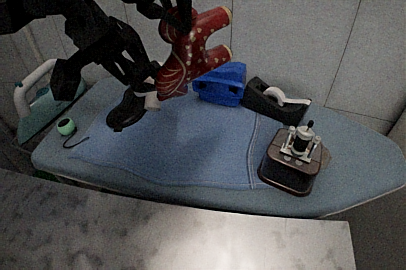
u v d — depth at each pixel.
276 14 0.447
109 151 0.418
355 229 0.727
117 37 0.235
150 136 0.451
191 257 0.276
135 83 0.247
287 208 0.349
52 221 0.291
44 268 0.240
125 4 0.473
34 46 0.580
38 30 0.542
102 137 0.446
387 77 0.490
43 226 0.283
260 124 0.484
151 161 0.404
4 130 1.044
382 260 0.520
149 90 0.321
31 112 0.448
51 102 0.493
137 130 0.463
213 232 0.301
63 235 0.278
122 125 0.462
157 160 0.406
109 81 0.615
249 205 0.353
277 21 0.459
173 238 0.292
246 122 0.487
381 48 0.439
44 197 0.319
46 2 0.142
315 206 0.351
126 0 0.182
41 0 0.137
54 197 0.321
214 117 0.496
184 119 0.489
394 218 0.516
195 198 0.361
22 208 0.299
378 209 0.607
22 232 0.270
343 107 0.599
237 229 0.305
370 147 0.451
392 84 0.500
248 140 0.449
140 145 0.432
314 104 0.551
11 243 0.254
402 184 0.396
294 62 0.532
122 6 0.477
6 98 0.848
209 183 0.376
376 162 0.421
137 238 0.289
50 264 0.246
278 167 0.343
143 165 0.397
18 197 0.313
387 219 0.548
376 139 0.471
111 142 0.436
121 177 0.380
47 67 0.470
